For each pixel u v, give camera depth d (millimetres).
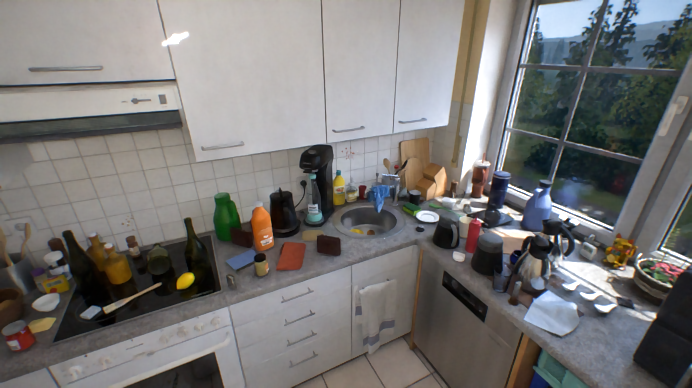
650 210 1432
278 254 1597
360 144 2038
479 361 1489
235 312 1388
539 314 1227
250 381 1594
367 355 2035
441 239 1619
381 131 1680
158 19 1092
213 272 1470
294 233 1753
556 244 1428
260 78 1308
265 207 1908
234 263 1517
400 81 1614
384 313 1826
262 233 1581
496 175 1933
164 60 1142
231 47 1219
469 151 2069
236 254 1601
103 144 1429
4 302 1219
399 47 1538
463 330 1547
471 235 1553
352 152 2033
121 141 1454
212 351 1344
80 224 1511
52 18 982
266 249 1631
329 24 1349
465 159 2082
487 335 1406
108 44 1060
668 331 947
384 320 1853
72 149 1387
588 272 1459
